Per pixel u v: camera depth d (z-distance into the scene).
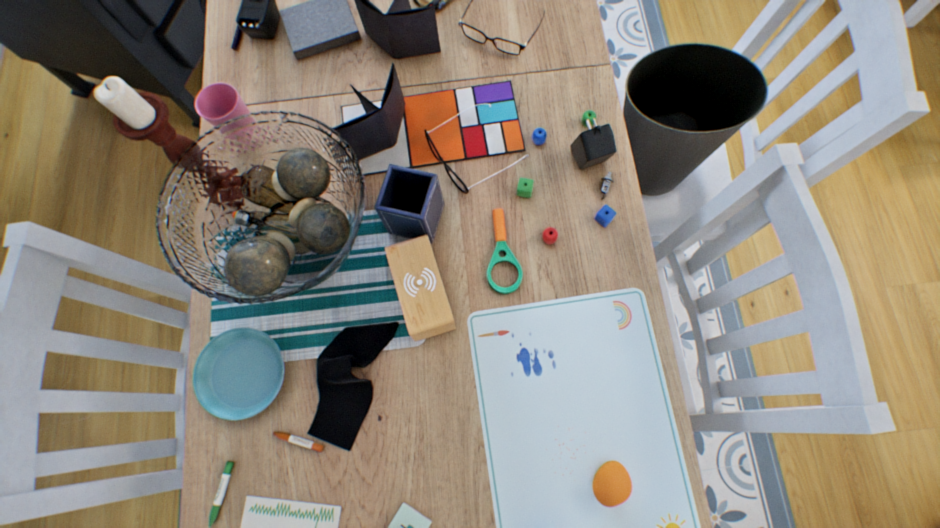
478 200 0.860
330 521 0.723
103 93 0.604
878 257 1.591
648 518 0.713
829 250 0.644
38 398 0.690
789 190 0.681
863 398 0.592
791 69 0.963
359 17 0.975
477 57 0.942
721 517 1.391
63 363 1.560
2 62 1.886
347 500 0.732
